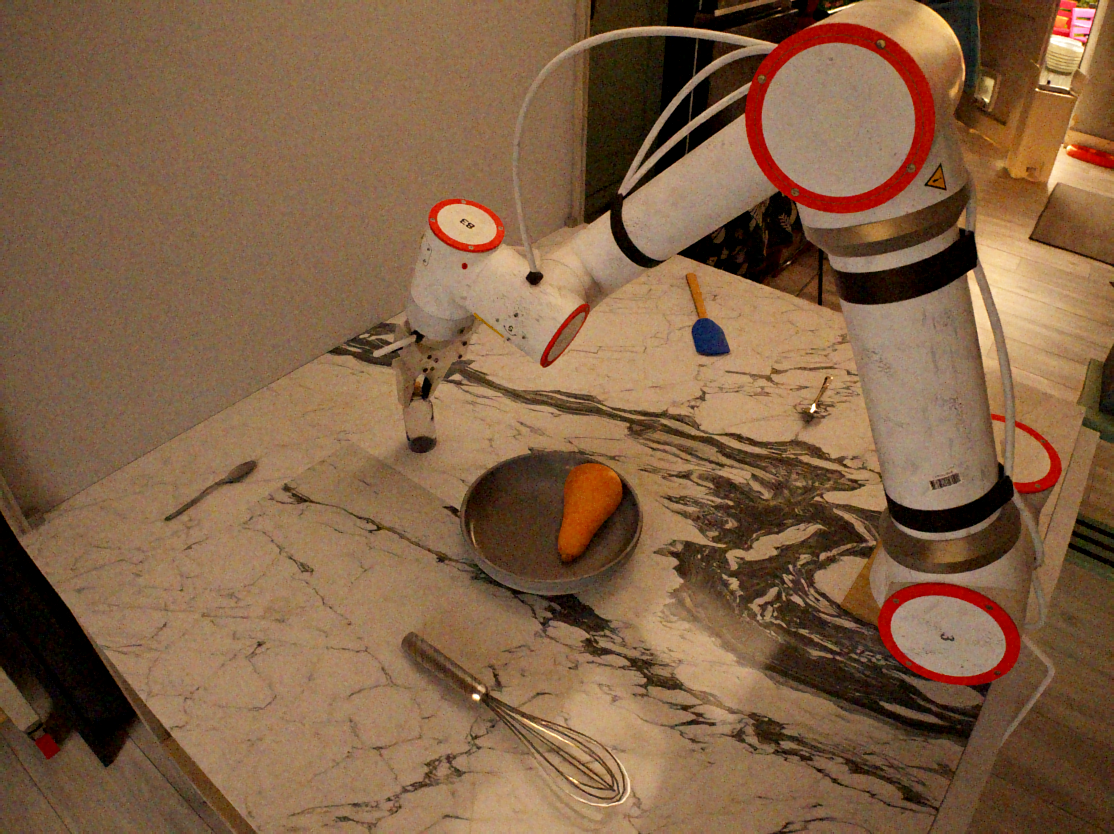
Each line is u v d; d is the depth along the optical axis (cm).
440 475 99.6
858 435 106.9
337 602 83.2
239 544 89.5
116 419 96.3
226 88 90.3
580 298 80.0
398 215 122.1
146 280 92.3
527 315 76.1
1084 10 634.5
